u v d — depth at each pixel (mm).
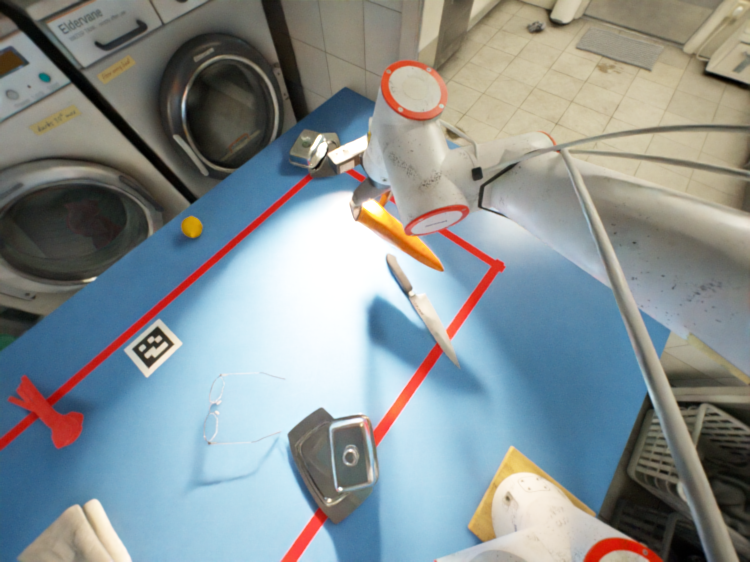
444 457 543
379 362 618
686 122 1998
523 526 426
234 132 1331
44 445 566
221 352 634
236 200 810
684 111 2044
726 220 152
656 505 1125
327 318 661
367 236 751
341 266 716
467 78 2252
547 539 352
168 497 527
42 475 545
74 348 645
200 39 811
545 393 585
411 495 520
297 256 730
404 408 579
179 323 664
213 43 830
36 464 553
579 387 589
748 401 954
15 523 516
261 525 507
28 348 647
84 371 623
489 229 751
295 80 1307
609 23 2524
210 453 554
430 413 575
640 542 954
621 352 615
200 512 516
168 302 686
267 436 547
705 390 1069
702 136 1939
